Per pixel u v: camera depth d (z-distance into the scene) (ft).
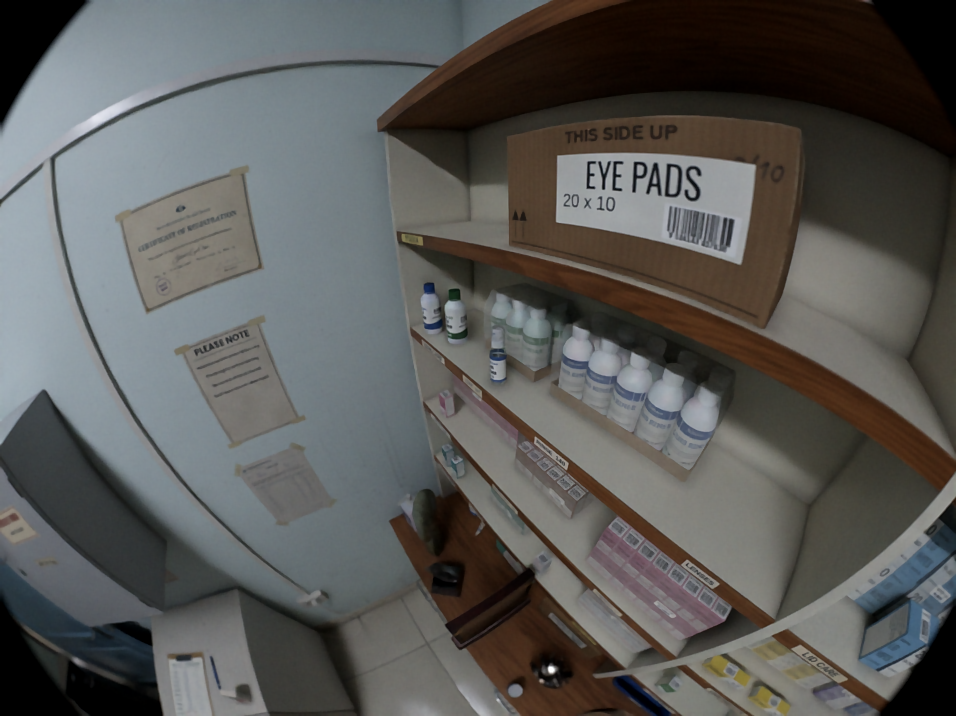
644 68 0.638
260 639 2.097
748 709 0.409
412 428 3.110
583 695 1.580
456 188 2.101
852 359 0.361
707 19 0.261
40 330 0.573
